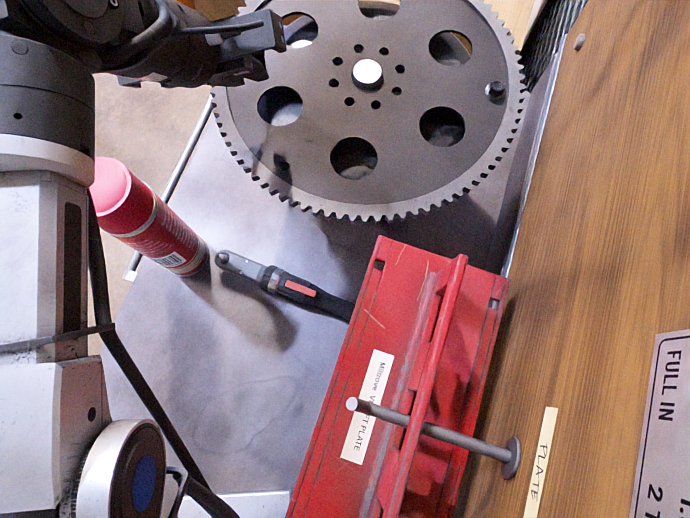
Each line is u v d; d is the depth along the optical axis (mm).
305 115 473
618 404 226
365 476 378
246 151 458
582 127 412
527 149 603
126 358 232
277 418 577
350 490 374
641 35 345
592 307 285
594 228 319
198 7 1152
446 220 650
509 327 437
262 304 618
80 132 209
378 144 464
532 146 583
